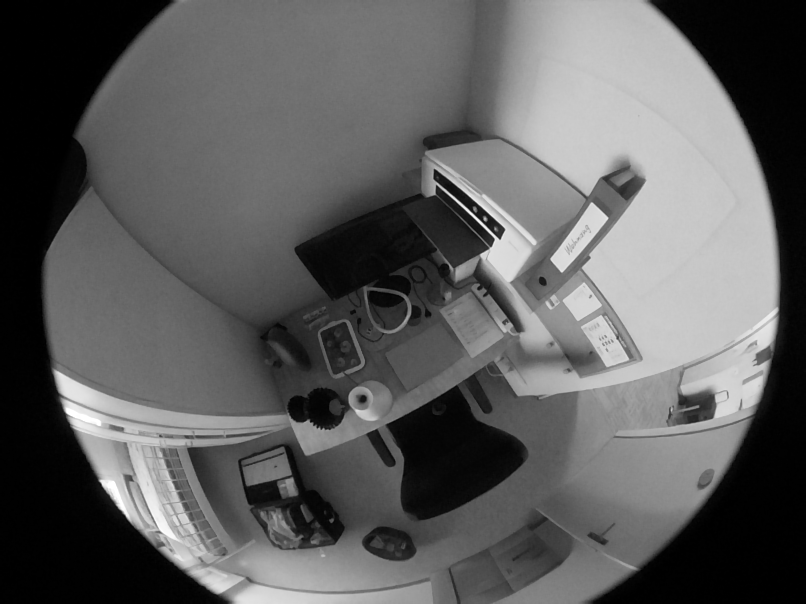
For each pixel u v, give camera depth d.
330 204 0.728
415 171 0.720
